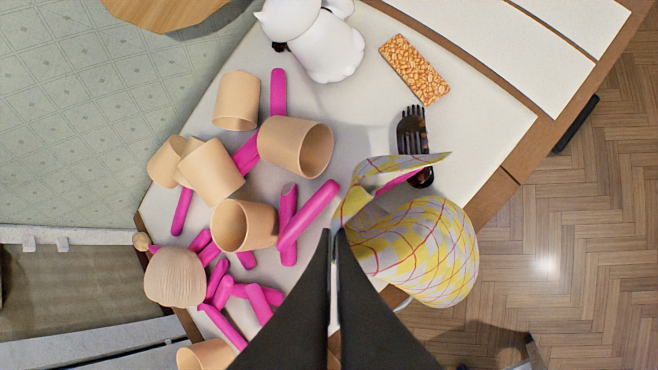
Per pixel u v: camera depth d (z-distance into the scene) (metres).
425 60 0.406
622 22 0.278
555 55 0.328
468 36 0.390
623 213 0.799
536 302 0.924
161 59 0.552
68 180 0.569
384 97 0.444
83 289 1.452
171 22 0.402
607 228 0.826
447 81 0.402
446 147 0.395
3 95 0.357
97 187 0.644
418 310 1.134
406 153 0.403
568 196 0.914
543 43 0.337
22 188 0.486
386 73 0.447
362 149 0.453
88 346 1.148
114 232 0.764
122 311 1.558
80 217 0.658
